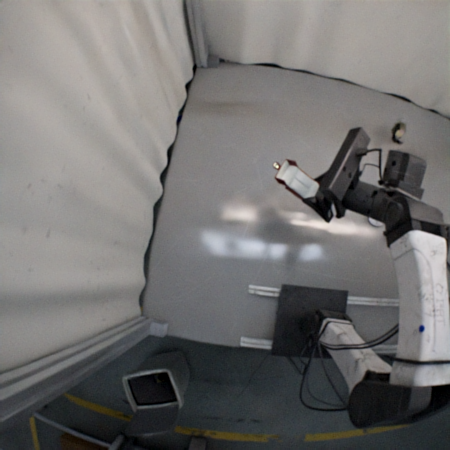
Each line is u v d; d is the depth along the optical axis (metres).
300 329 0.586
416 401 0.154
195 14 0.559
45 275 0.267
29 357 0.223
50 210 0.273
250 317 0.629
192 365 1.407
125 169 0.468
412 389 0.160
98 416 1.326
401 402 0.165
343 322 0.436
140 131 0.503
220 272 0.652
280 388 1.368
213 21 0.626
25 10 0.131
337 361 0.360
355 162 0.317
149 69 0.450
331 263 0.651
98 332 0.406
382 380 0.236
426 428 1.227
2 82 0.149
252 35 0.653
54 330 0.286
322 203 0.387
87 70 0.282
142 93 0.471
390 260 0.648
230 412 1.342
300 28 0.591
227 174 0.702
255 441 1.294
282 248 0.661
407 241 0.250
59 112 0.250
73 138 0.293
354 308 0.626
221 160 0.710
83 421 1.312
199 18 0.566
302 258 0.655
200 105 0.749
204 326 0.626
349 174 0.315
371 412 0.201
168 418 0.938
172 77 0.608
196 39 0.653
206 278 0.650
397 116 0.741
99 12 0.249
